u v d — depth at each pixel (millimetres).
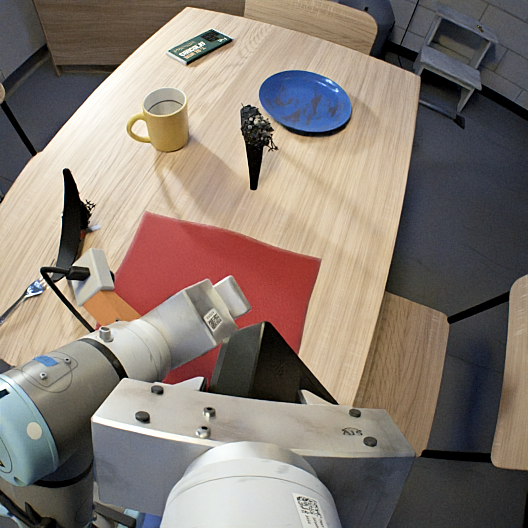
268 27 877
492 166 1809
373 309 566
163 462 125
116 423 124
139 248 561
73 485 178
